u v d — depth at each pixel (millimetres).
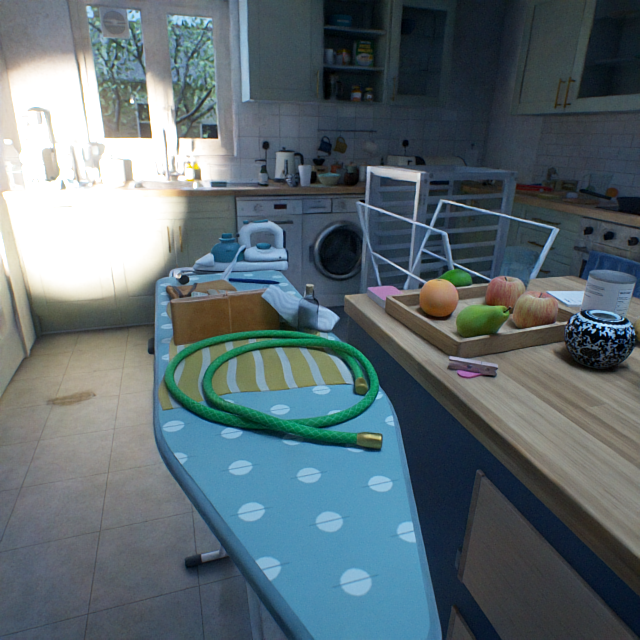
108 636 1229
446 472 709
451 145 3969
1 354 2353
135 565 1431
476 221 3391
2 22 2803
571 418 610
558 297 1053
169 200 2905
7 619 1266
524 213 2930
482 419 610
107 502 1670
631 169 2831
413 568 429
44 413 2181
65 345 2866
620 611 435
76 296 2947
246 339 895
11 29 2827
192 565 1424
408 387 802
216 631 1247
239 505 497
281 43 3031
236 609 1306
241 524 473
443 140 3932
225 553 1426
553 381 702
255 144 3484
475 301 1016
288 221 3112
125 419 2149
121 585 1368
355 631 373
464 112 3899
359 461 567
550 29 2922
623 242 2266
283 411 666
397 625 378
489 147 4040
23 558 1446
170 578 1392
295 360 816
